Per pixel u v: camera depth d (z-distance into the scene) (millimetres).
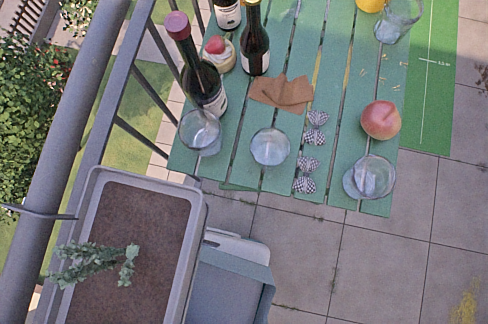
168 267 399
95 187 421
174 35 386
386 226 1302
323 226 1310
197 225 397
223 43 639
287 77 683
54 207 369
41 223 356
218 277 956
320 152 644
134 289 394
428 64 1448
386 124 579
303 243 1297
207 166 648
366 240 1292
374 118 584
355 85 672
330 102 666
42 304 418
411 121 1391
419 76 1436
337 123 658
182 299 427
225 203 1341
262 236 1308
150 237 407
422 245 1280
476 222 1293
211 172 644
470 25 1494
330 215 1318
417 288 1244
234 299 941
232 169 644
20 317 342
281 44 701
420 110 1401
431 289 1242
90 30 401
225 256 883
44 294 421
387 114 580
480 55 1458
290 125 659
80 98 386
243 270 744
